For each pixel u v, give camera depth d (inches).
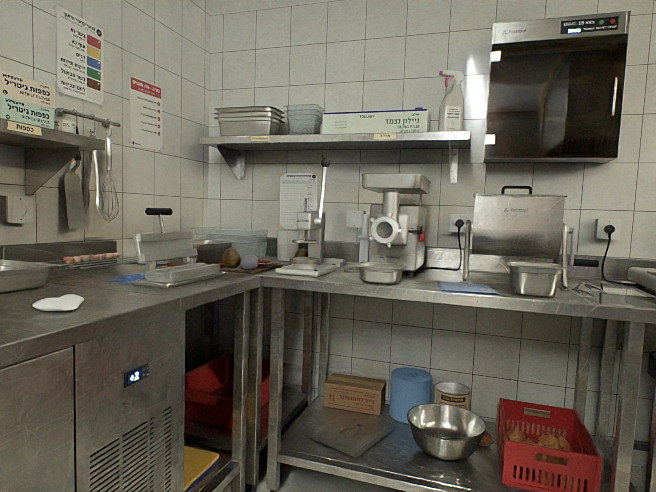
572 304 53.46
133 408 42.36
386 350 89.44
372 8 85.70
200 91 94.97
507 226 65.75
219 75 97.08
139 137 78.85
